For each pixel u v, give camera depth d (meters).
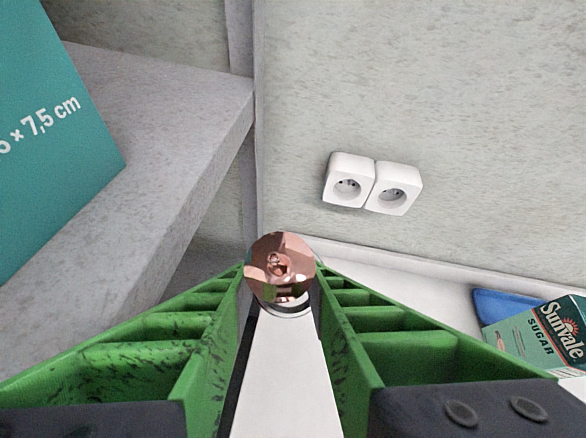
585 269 0.464
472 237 0.441
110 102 0.191
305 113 0.309
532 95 0.259
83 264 0.109
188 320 0.068
